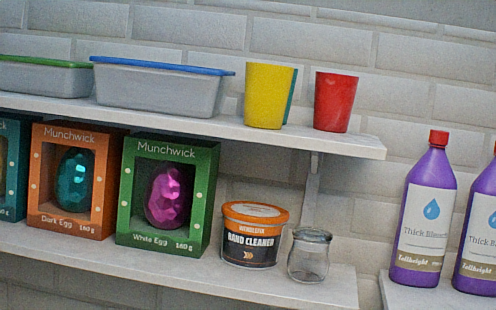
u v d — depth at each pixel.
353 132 0.976
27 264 1.138
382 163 1.005
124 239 0.963
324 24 0.991
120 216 0.958
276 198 1.041
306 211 1.024
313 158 0.857
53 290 1.139
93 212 0.967
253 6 1.003
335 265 1.006
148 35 1.037
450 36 0.961
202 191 0.936
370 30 0.981
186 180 0.974
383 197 1.015
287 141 0.804
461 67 0.962
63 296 1.137
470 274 0.915
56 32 1.066
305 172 1.027
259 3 1.000
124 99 1.063
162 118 0.827
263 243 0.922
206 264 0.931
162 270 0.878
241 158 1.041
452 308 0.853
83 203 0.992
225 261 0.949
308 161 1.024
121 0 1.039
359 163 1.011
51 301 1.140
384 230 1.019
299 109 1.014
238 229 0.921
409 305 0.850
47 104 0.852
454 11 0.958
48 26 1.064
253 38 1.010
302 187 1.034
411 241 0.921
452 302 0.878
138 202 1.050
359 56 0.987
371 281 1.036
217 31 1.018
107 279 1.113
